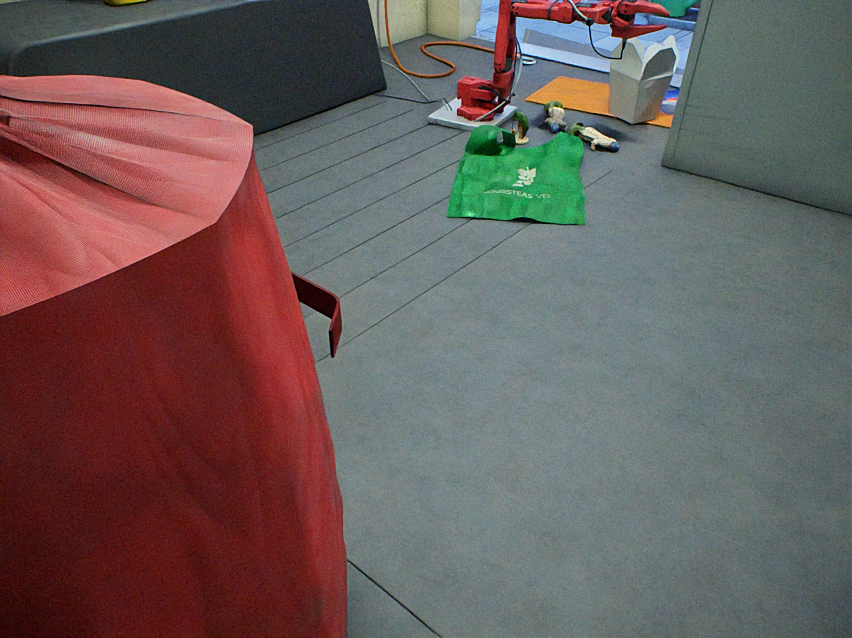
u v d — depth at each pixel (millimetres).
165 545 350
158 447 328
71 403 291
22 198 296
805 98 1239
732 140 1346
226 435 358
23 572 299
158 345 311
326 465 512
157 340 310
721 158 1374
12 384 271
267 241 388
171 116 383
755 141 1321
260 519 399
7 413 272
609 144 1515
